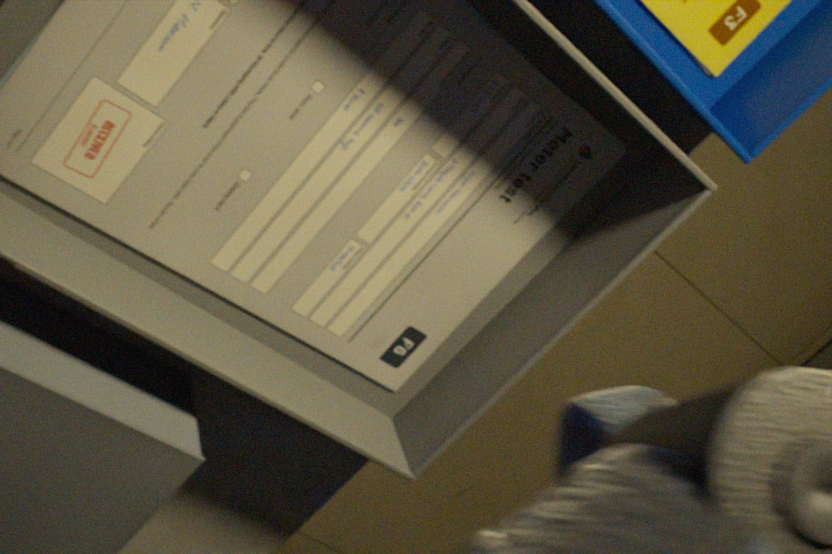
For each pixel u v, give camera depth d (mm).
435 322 662
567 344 1857
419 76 568
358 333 651
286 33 537
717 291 1880
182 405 612
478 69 575
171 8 515
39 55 511
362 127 576
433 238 627
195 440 594
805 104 578
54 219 561
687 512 69
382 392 684
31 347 550
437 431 659
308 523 1932
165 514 702
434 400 676
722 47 607
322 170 584
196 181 568
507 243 643
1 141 529
